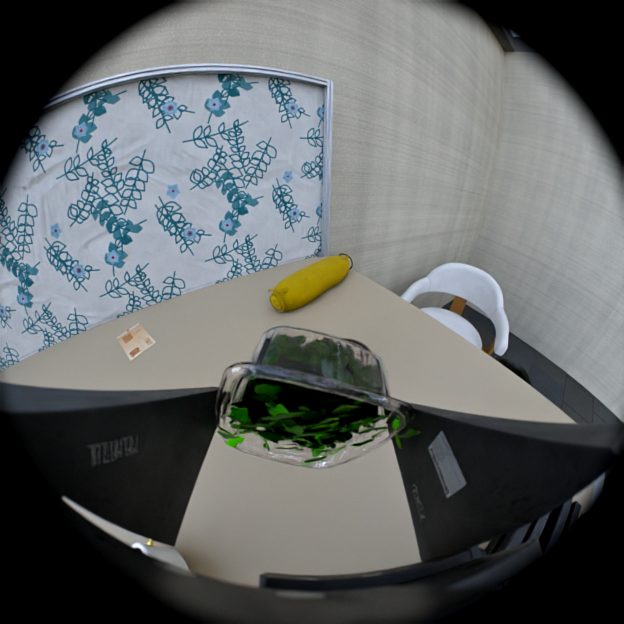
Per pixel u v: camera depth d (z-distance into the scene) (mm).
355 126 560
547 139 762
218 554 119
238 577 102
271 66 340
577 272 940
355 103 509
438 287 1114
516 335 1569
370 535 145
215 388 89
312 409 77
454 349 367
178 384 296
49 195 200
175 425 52
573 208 822
